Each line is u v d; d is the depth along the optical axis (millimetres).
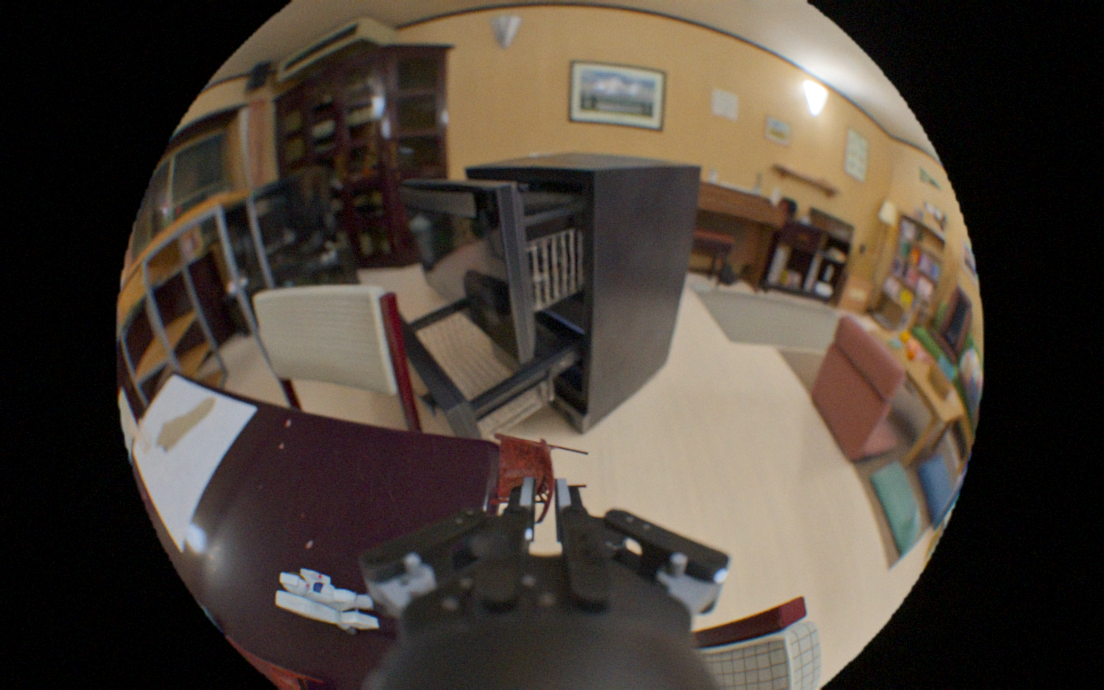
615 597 66
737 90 1604
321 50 1076
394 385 589
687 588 72
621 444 1024
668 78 1674
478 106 1949
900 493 589
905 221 1384
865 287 2020
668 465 944
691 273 2559
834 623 332
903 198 1387
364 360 553
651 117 1895
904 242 1482
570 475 919
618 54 1604
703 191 1851
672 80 1679
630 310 852
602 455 985
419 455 310
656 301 940
